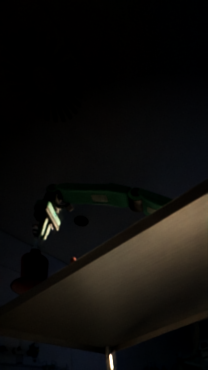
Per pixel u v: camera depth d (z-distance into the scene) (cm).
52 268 354.5
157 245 68.7
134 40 181.1
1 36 168.3
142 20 173.6
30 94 197.0
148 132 235.0
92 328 112.6
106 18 170.0
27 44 174.1
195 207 58.7
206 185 52.1
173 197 307.3
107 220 321.1
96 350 135.4
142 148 247.0
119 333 124.4
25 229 310.6
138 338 134.0
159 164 265.1
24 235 318.9
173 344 611.9
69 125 218.3
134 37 179.9
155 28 178.0
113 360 401.8
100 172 261.3
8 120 209.3
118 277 79.4
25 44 173.9
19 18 162.8
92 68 189.9
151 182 282.8
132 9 168.6
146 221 58.4
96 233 338.1
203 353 371.2
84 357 350.8
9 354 262.9
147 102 214.1
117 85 200.8
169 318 118.6
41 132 220.2
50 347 308.5
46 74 188.1
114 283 82.2
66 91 198.2
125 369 420.4
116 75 195.6
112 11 167.8
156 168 268.6
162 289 91.8
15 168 243.4
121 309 100.5
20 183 257.3
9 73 184.6
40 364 289.3
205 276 88.9
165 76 201.4
